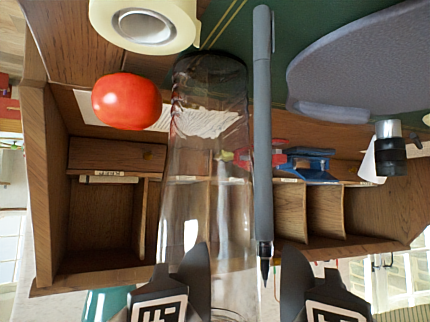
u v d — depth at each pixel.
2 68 1.963
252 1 0.155
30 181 0.305
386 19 0.161
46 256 0.380
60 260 0.507
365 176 0.471
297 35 0.187
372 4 0.157
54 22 0.177
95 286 0.444
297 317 0.088
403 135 0.487
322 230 0.870
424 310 1.712
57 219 0.419
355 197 0.939
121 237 0.680
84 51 0.211
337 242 0.775
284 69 0.236
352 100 0.293
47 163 0.300
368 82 0.247
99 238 0.659
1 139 1.997
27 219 0.635
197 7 0.161
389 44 0.186
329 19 0.170
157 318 0.090
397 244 0.782
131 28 0.159
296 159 0.613
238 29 0.181
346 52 0.197
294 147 0.595
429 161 0.739
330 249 0.679
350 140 0.532
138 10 0.137
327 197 0.859
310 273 0.116
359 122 0.333
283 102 0.317
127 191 0.697
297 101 0.298
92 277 0.450
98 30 0.152
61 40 0.197
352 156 0.742
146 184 0.572
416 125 0.417
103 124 0.423
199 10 0.164
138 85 0.218
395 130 0.380
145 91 0.221
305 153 0.614
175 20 0.143
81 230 0.645
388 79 0.241
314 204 0.907
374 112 0.334
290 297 0.106
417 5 0.152
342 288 0.094
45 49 0.209
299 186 0.767
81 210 0.650
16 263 3.195
